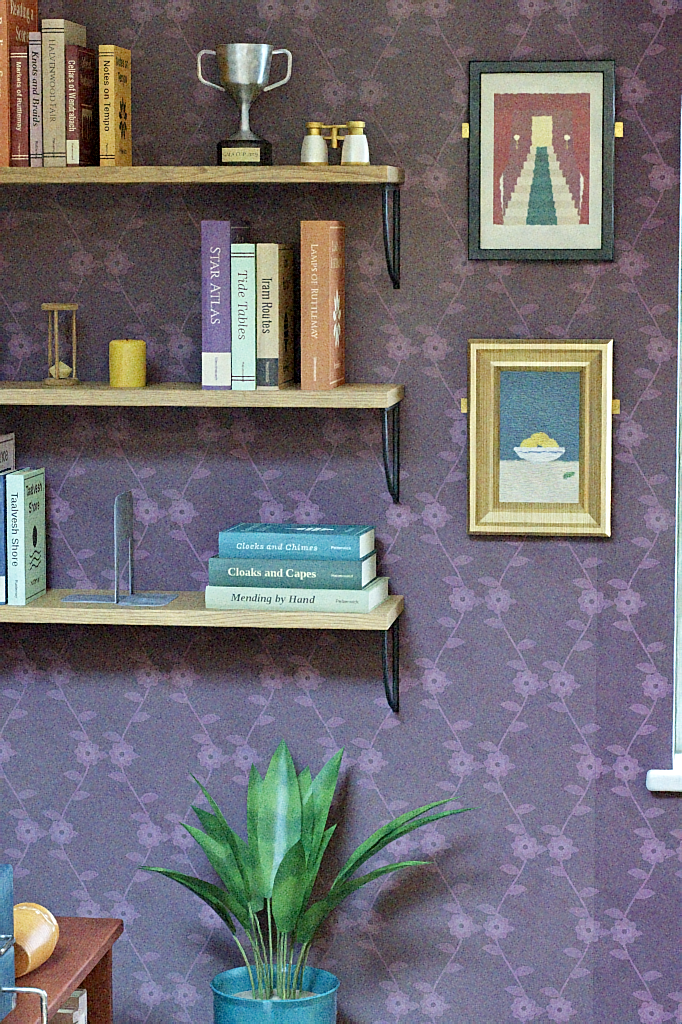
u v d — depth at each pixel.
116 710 4.177
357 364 4.065
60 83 3.885
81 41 3.987
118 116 3.915
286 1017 3.874
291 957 3.986
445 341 4.042
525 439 4.031
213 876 4.185
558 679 4.075
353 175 3.825
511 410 4.029
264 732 4.148
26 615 3.964
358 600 3.899
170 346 4.102
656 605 4.041
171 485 4.126
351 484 4.086
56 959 3.642
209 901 3.937
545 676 4.077
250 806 4.046
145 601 4.012
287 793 4.038
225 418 4.102
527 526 4.020
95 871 4.211
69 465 4.145
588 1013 4.125
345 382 4.070
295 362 4.078
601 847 4.094
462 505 4.066
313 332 3.880
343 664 4.119
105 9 4.059
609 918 4.104
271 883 4.006
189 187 4.071
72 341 4.122
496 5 3.976
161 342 4.103
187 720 4.163
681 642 4.199
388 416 4.067
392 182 3.884
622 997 4.115
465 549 4.073
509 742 4.096
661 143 3.965
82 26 3.993
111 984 3.852
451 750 4.110
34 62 3.895
